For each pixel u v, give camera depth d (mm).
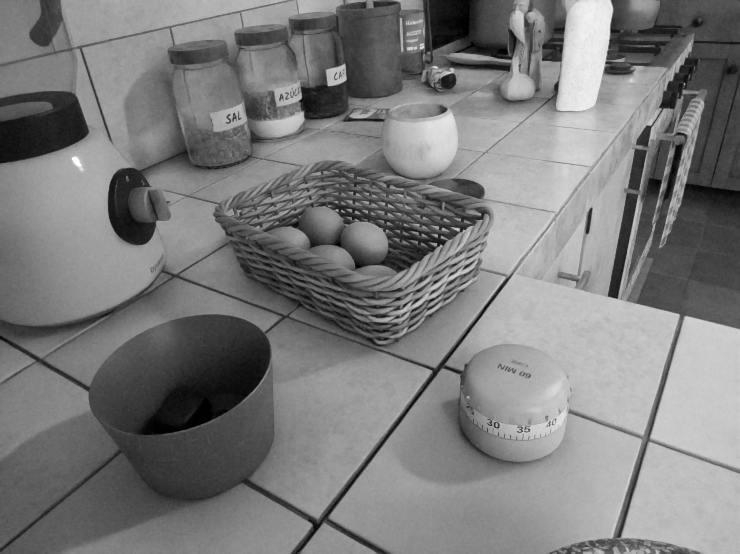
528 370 340
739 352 411
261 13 958
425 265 410
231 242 525
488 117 935
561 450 349
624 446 348
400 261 548
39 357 471
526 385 330
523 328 454
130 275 511
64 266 469
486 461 346
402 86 1132
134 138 813
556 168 729
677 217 2448
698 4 2115
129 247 506
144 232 523
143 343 373
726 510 306
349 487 341
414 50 1169
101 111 763
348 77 1094
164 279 563
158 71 819
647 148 1147
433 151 692
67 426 399
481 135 860
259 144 904
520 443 331
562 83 901
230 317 380
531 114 939
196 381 402
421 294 429
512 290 501
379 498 330
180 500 338
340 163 597
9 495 351
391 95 1102
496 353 356
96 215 472
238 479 340
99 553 312
